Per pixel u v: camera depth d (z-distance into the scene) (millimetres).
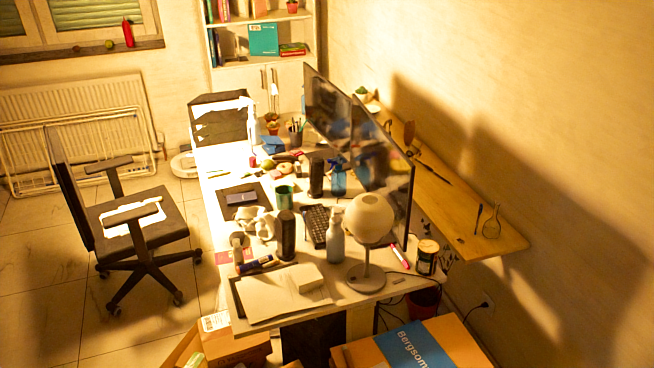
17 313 2598
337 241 1790
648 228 1357
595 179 1503
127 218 2201
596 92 1438
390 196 1758
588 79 1456
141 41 3590
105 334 2477
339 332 2027
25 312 2603
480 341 2351
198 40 3589
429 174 2278
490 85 1914
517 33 1712
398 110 2763
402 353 1678
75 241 3094
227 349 2004
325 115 2349
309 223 2032
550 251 1762
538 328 1914
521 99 1757
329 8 3558
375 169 1874
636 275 1425
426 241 1781
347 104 2087
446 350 1692
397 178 1661
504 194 1961
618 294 1502
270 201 2211
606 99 1409
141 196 2711
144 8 3474
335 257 1833
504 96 1845
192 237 3119
